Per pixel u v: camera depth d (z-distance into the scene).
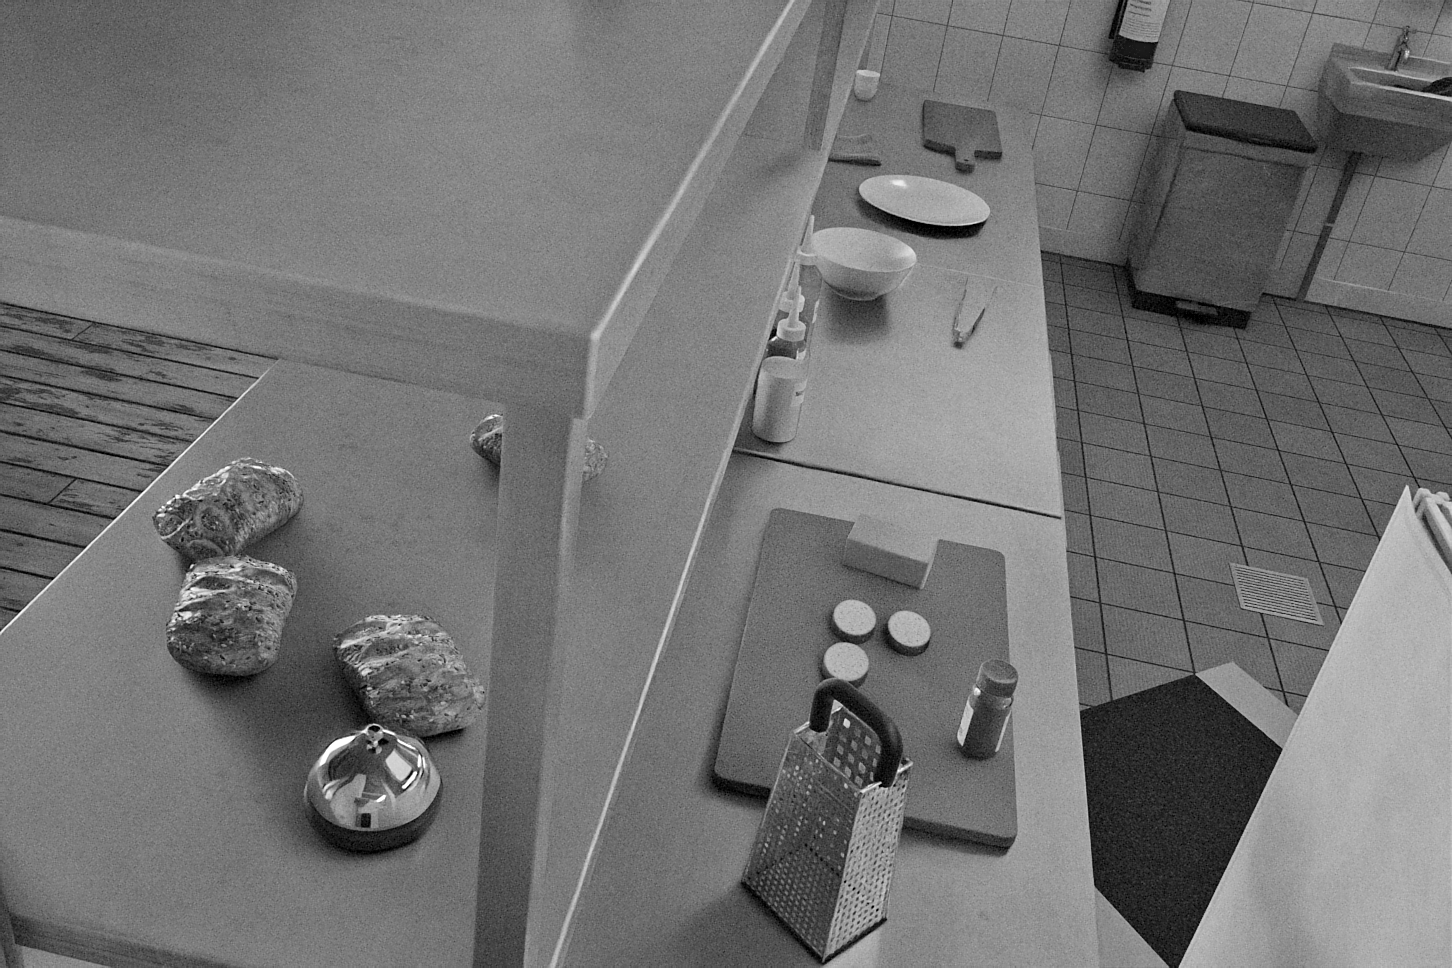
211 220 0.559
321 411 1.253
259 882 0.802
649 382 1.383
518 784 0.668
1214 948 1.130
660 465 1.251
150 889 0.788
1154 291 4.807
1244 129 4.503
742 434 1.926
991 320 2.374
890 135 3.194
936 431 2.009
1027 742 1.456
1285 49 4.736
